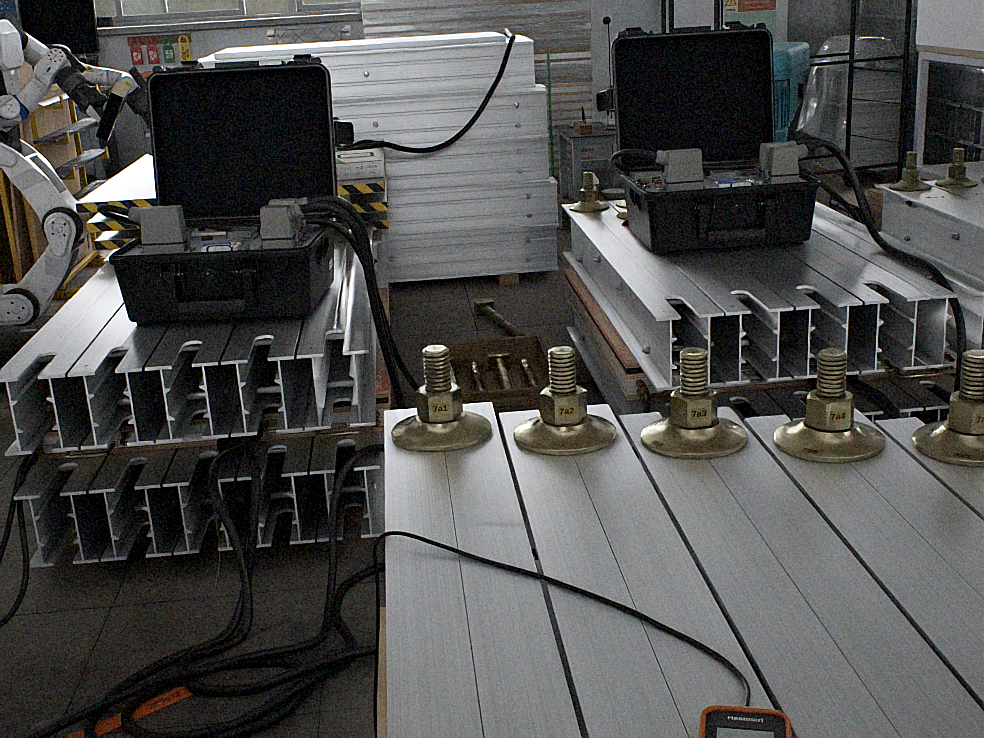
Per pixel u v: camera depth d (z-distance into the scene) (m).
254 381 2.812
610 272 3.446
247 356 2.606
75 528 2.865
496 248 5.292
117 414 2.803
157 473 2.720
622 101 3.608
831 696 0.996
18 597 2.637
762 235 3.261
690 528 1.309
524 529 1.330
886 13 7.588
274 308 2.849
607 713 0.990
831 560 1.221
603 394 3.567
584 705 1.003
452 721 0.992
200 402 2.852
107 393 2.739
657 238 3.272
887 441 1.513
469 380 3.991
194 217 3.201
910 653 1.050
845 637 1.081
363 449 2.729
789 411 2.871
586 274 3.855
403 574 1.244
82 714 2.225
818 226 3.554
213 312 2.830
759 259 3.198
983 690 0.992
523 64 5.233
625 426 1.614
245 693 2.304
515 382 3.945
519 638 1.111
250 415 2.719
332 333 2.812
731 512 1.342
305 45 5.453
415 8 7.028
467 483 1.461
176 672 2.308
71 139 6.004
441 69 5.209
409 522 1.364
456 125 5.107
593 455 1.523
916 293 2.789
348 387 2.897
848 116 6.959
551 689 1.028
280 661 2.395
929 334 2.868
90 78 4.526
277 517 2.999
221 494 2.679
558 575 1.223
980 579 1.167
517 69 5.238
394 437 1.603
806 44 5.088
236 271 2.797
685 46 3.600
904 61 6.426
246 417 2.652
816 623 1.107
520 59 5.225
